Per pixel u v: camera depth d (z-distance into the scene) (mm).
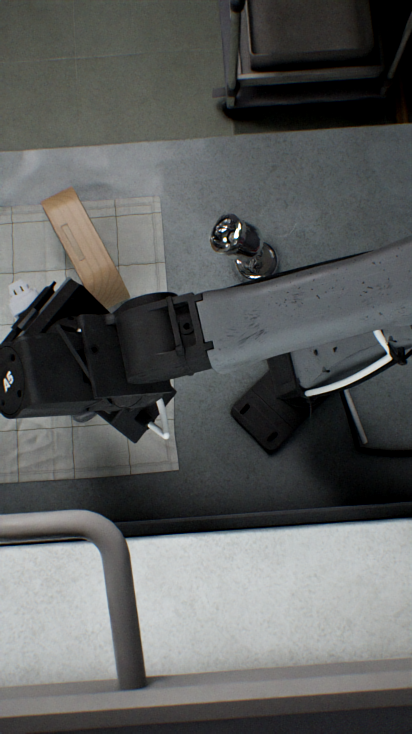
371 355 686
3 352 577
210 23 1976
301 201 978
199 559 668
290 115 1929
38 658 654
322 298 530
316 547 669
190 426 928
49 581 666
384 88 1796
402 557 667
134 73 1952
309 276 535
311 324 530
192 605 661
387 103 1933
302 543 670
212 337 540
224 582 665
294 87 1831
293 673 236
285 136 994
